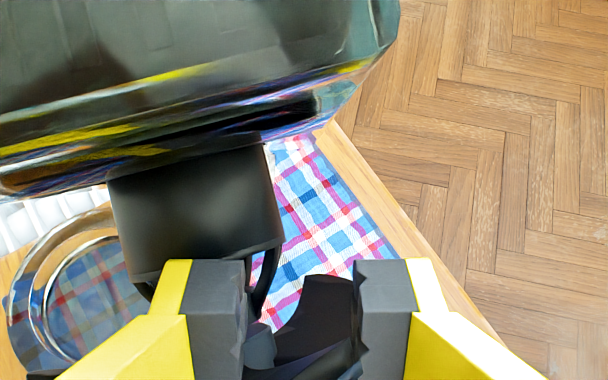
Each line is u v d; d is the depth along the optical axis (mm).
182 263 100
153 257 112
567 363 1222
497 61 1569
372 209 406
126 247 117
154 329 85
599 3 1667
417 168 1422
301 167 419
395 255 391
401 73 1547
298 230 398
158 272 112
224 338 92
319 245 393
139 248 114
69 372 76
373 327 91
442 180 1408
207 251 111
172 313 88
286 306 375
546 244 1339
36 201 750
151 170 111
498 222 1362
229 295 93
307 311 150
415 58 1569
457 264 1315
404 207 1375
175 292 93
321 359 86
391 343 93
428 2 1658
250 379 105
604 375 1211
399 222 402
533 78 1546
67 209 713
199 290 94
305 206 406
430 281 96
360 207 406
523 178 1414
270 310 373
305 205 406
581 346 1237
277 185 413
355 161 423
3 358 358
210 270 99
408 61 1565
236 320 91
